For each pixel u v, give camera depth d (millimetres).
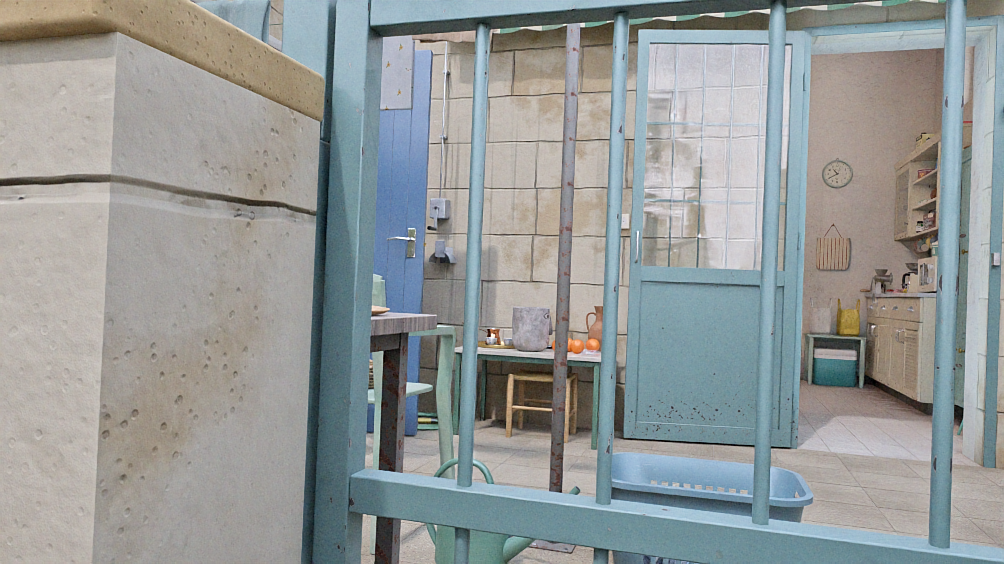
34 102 387
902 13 3673
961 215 4653
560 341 2198
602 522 507
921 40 3784
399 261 3704
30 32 380
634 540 500
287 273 527
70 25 369
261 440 504
